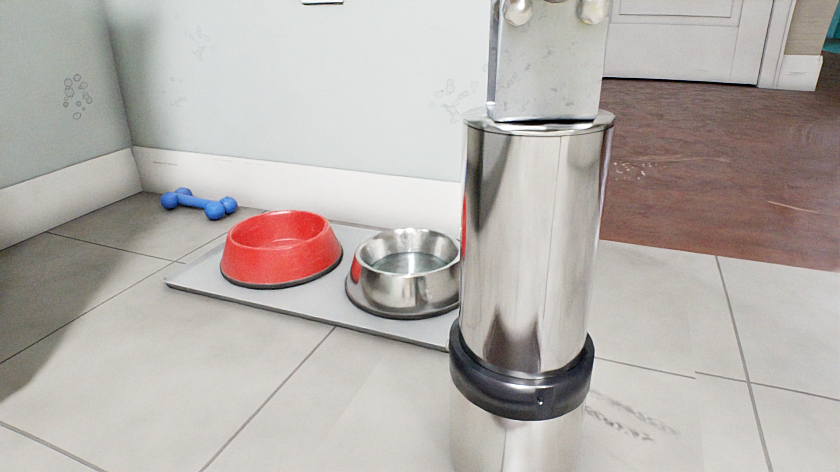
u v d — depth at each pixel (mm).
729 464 392
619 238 778
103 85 929
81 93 891
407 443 424
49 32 820
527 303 303
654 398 465
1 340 563
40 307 628
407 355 529
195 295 651
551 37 262
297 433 437
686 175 1046
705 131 1388
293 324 586
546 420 333
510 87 273
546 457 347
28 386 492
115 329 584
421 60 715
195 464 408
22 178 814
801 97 1879
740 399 457
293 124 840
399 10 700
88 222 882
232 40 824
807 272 666
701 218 841
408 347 541
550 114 278
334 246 711
